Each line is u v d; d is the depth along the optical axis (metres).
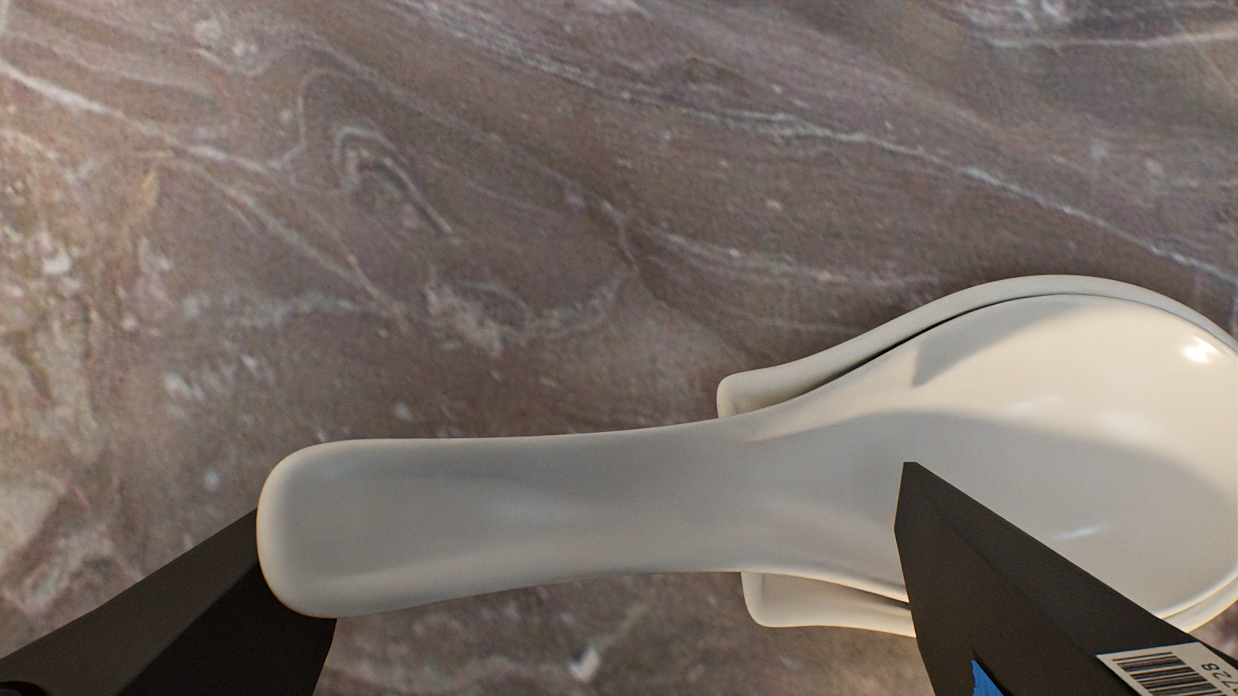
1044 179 0.163
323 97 0.163
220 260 0.156
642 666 0.145
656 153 0.162
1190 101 0.167
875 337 0.137
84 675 0.080
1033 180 0.163
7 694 0.076
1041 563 0.099
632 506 0.113
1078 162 0.164
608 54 0.166
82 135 0.160
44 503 0.147
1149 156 0.165
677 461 0.116
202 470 0.149
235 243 0.157
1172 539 0.138
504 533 0.103
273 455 0.150
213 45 0.164
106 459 0.149
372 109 0.162
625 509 0.112
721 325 0.156
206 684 0.090
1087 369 0.144
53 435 0.149
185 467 0.149
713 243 0.159
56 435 0.149
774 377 0.135
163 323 0.154
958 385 0.143
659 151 0.162
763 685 0.144
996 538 0.104
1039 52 0.168
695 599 0.147
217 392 0.152
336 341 0.154
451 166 0.161
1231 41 0.170
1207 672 0.080
